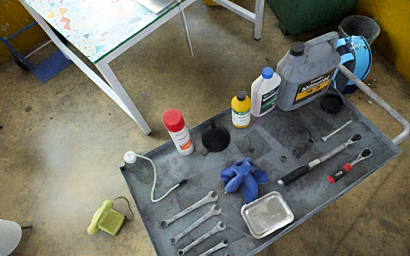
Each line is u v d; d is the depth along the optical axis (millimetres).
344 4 2192
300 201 885
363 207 1646
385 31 2114
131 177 983
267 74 876
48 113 2245
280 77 941
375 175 1736
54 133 2138
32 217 1812
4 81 2482
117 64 2450
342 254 1531
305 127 1017
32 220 1802
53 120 2203
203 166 977
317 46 892
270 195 879
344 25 2156
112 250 1661
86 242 1699
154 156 1016
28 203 1865
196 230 871
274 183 922
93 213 1788
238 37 2478
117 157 1979
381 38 2177
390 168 1748
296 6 2060
